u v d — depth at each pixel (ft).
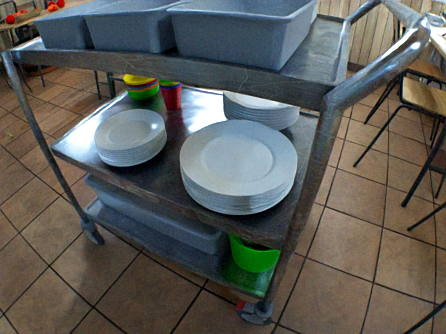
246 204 1.591
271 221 1.696
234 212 1.648
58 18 1.225
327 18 1.973
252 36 0.907
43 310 2.637
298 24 1.054
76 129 2.567
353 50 7.857
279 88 0.950
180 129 2.505
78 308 2.726
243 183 1.670
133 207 2.552
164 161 2.161
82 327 2.545
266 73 0.935
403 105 3.622
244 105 2.140
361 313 2.629
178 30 1.017
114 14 1.066
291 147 1.879
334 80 0.915
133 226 2.878
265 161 1.839
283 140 1.952
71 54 1.331
